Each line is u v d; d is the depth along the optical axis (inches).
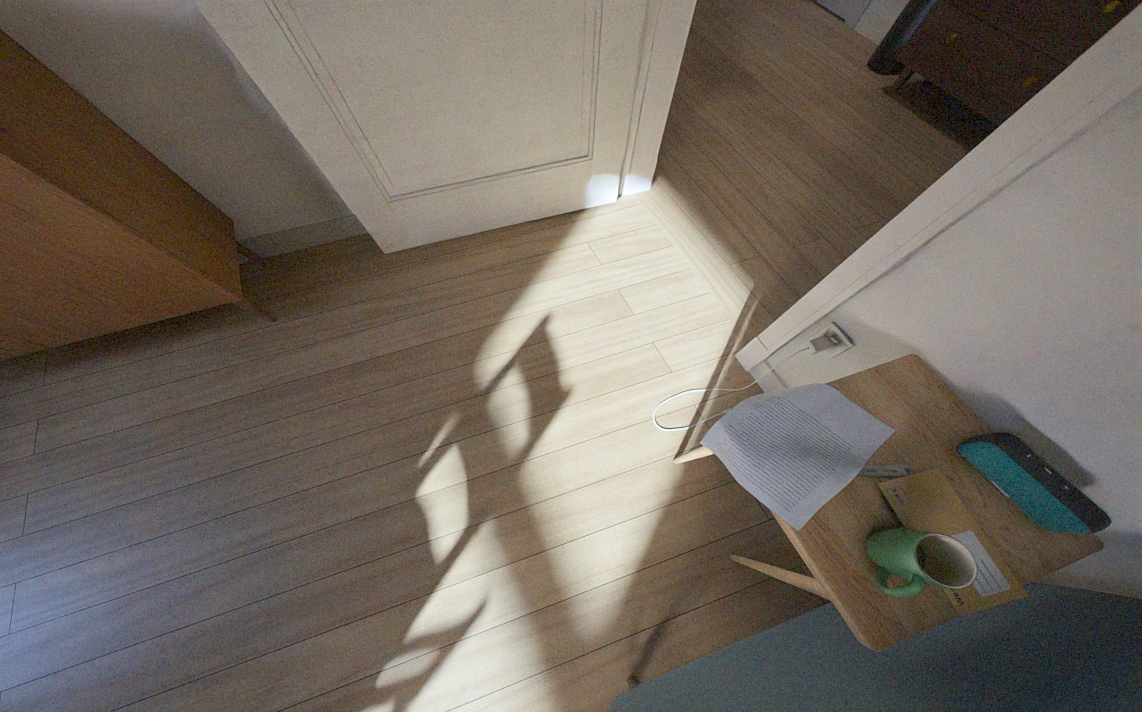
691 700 25.49
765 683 24.65
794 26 86.21
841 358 35.28
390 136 41.93
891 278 28.05
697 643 36.76
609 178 56.87
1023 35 55.61
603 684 35.48
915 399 26.13
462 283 55.75
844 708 20.27
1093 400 20.82
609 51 40.27
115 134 37.14
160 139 40.64
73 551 40.78
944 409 25.81
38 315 38.40
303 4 30.38
